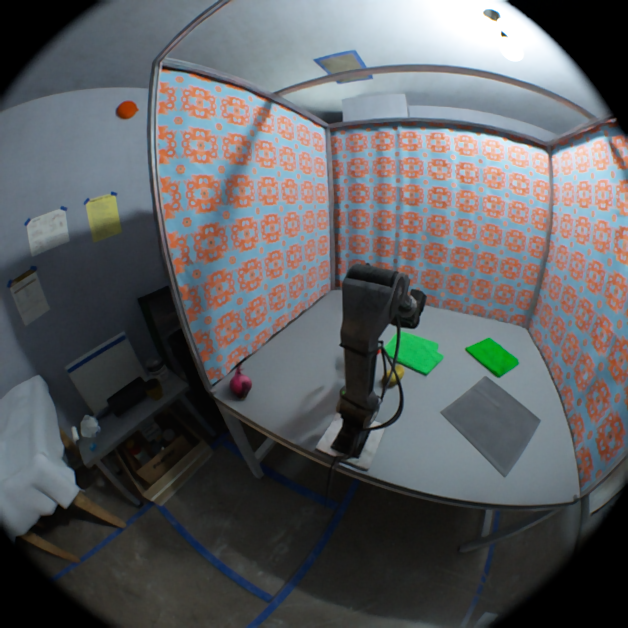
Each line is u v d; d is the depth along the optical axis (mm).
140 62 467
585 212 270
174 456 982
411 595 302
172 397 989
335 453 468
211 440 1266
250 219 728
